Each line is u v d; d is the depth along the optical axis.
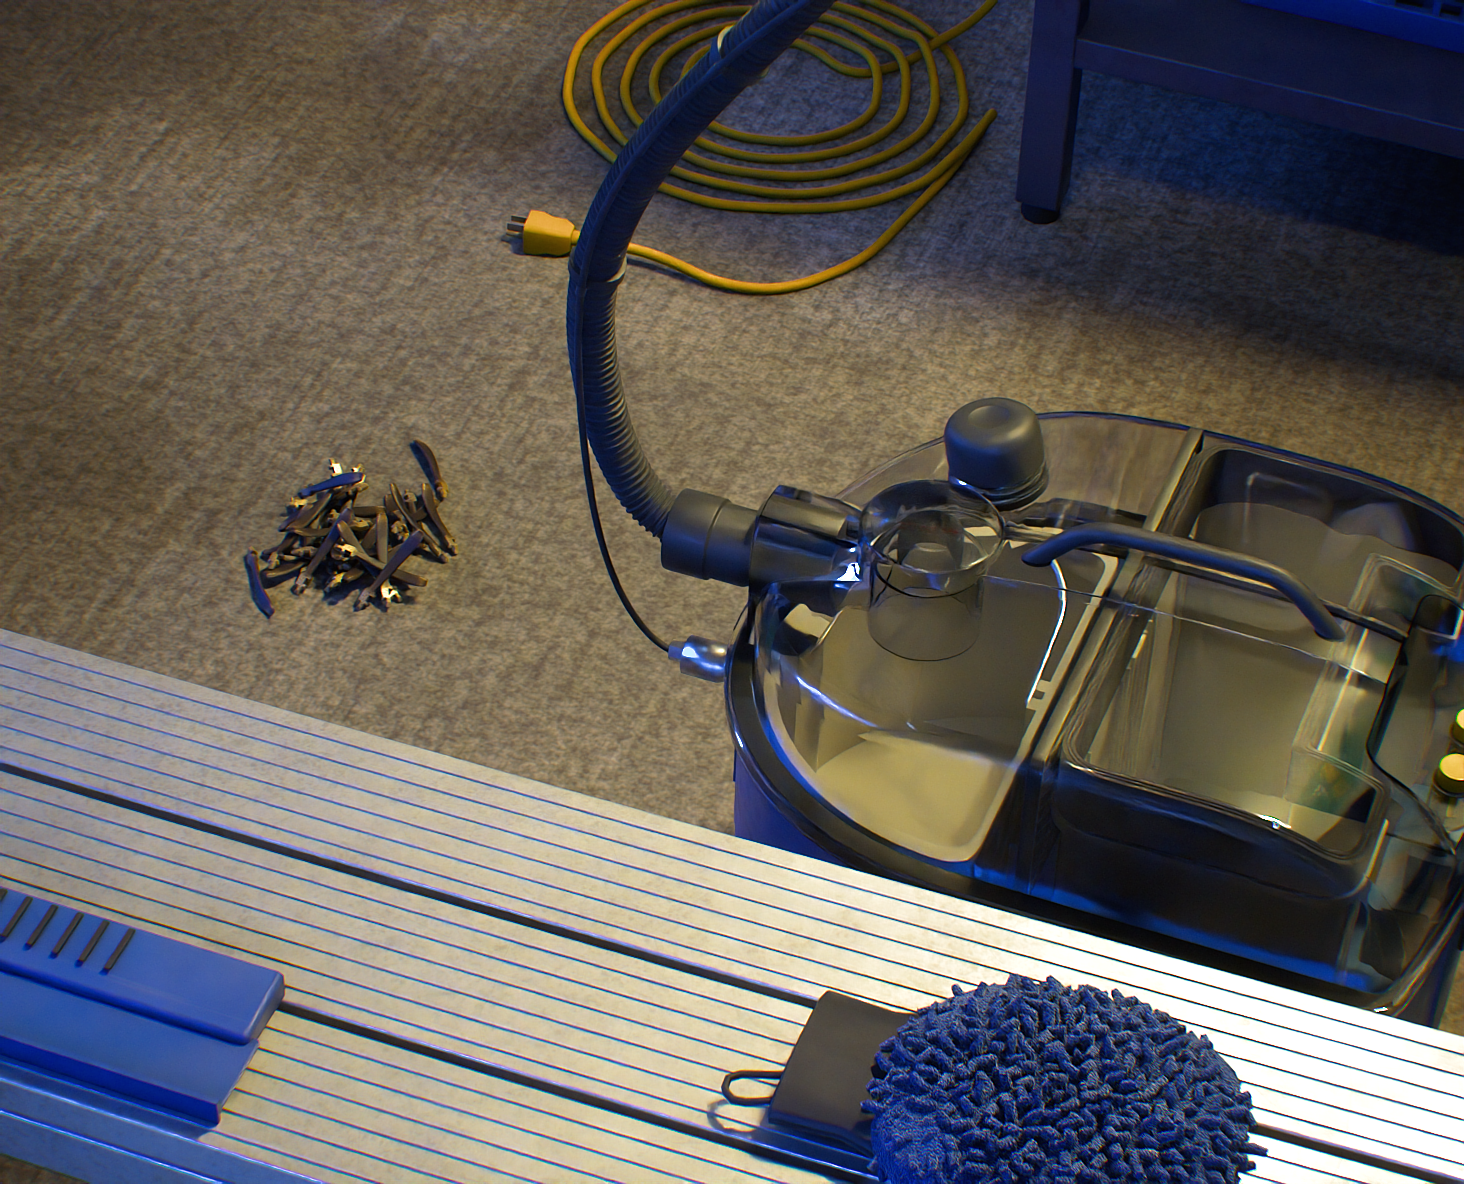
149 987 1.962
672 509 2.540
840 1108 1.911
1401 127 3.189
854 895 2.058
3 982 1.968
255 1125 1.919
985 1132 1.870
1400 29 3.263
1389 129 3.194
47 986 1.968
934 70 3.537
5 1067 1.940
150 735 2.129
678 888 2.057
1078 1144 1.872
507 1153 1.913
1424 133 3.185
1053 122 3.304
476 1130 1.923
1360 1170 1.924
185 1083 1.924
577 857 2.071
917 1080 1.899
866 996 2.001
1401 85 3.214
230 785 2.102
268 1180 1.908
